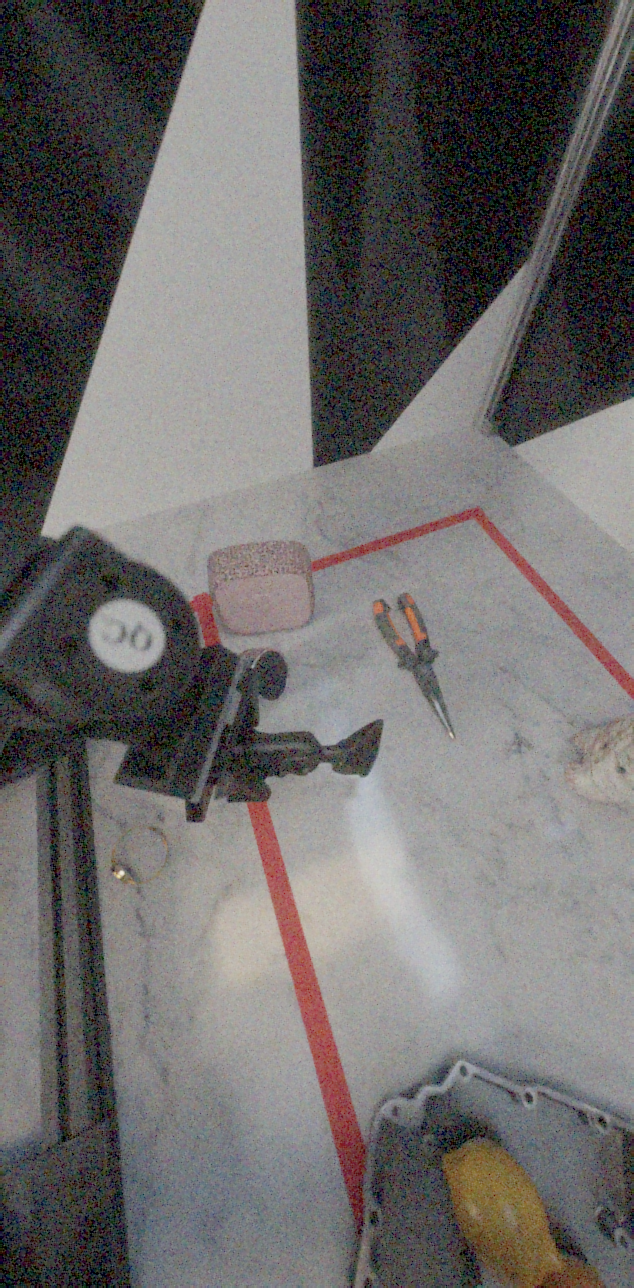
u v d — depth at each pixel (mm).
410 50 381
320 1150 308
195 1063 335
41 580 113
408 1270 275
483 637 545
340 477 736
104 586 135
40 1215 267
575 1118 309
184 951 375
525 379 686
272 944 376
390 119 414
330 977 362
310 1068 331
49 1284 252
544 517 664
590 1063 328
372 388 661
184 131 370
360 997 354
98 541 126
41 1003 328
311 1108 319
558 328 601
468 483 715
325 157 419
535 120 458
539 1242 246
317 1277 277
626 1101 316
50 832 397
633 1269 272
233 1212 293
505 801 435
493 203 509
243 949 374
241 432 638
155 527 681
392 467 746
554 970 359
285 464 721
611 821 421
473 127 443
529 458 735
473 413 789
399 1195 292
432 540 644
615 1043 333
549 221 542
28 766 426
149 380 528
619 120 453
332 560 628
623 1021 340
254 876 405
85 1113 295
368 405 685
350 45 365
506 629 551
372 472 740
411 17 365
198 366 536
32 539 141
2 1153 312
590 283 539
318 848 417
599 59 432
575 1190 291
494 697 499
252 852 417
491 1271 245
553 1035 337
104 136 356
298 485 728
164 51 332
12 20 298
